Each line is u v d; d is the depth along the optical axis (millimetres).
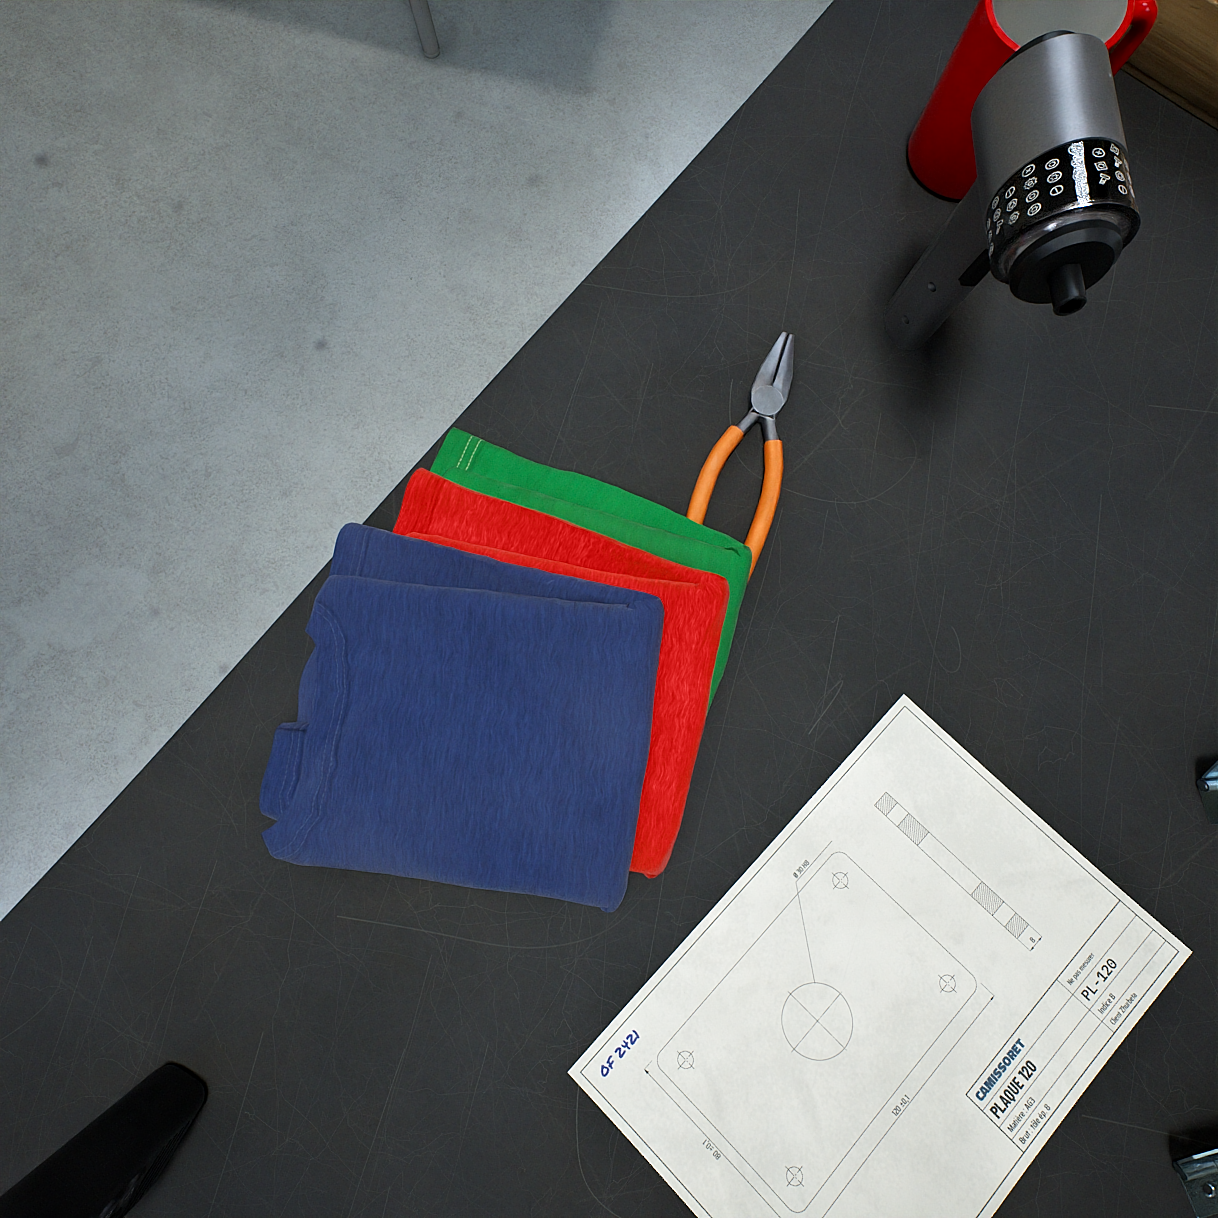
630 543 385
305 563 1247
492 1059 356
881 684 390
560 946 366
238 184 1390
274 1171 348
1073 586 399
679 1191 344
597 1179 346
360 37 1450
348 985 363
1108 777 380
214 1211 346
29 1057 359
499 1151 349
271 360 1320
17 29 1453
